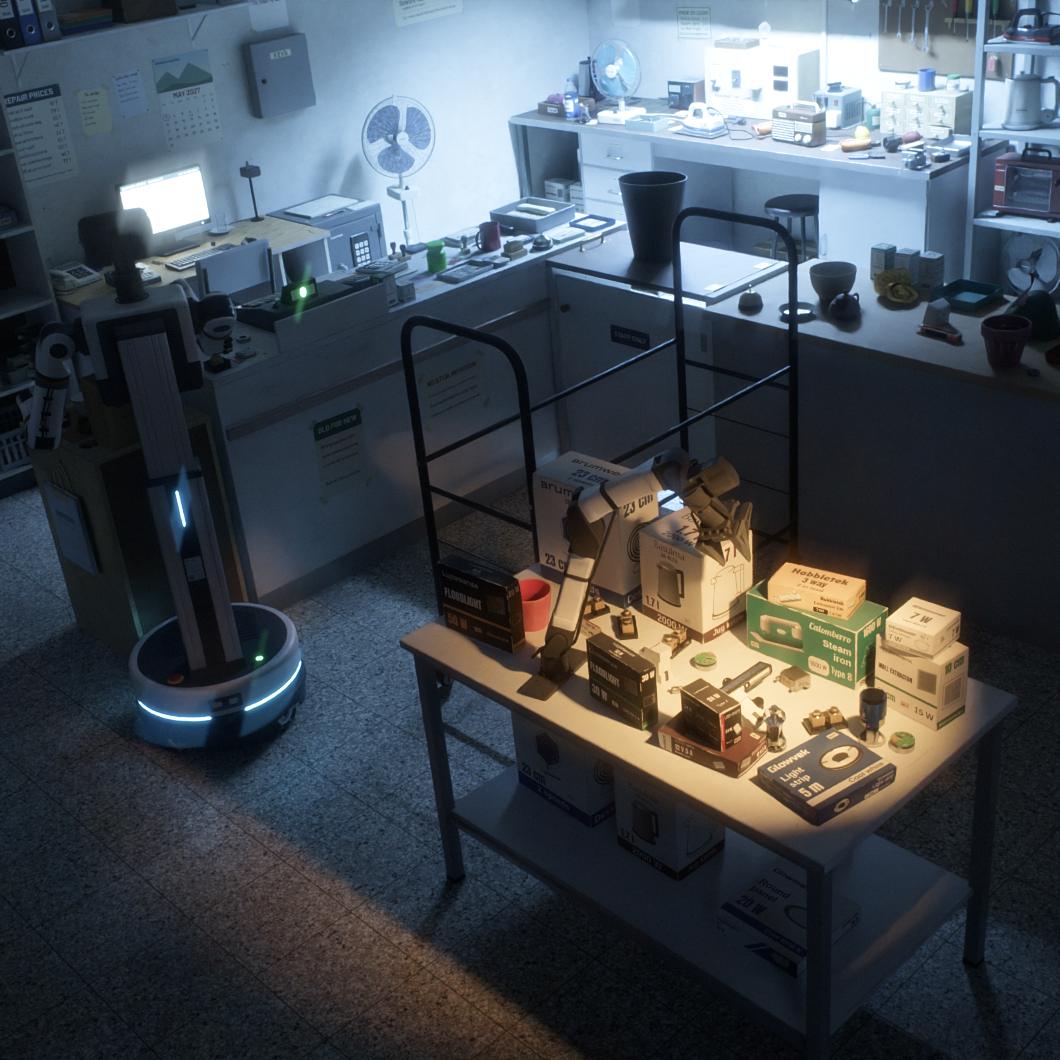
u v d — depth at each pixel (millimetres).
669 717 3055
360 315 4987
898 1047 3169
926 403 4433
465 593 3352
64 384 4029
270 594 5064
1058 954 3364
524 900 3690
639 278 5219
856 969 3068
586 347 5566
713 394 5146
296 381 4877
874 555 4832
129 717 4601
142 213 3888
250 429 4780
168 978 3560
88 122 6306
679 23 7726
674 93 7714
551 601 3525
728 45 7349
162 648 4459
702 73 7748
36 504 6100
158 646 4472
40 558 5650
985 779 3095
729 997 3056
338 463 5109
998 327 4289
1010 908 3509
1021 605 4469
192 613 4195
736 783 2840
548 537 3548
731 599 3300
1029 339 4394
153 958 3627
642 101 8002
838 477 4813
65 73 6172
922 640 2862
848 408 4666
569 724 3066
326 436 5036
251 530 4926
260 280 6435
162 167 6617
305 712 4535
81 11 6039
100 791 4267
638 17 7918
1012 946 3399
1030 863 3640
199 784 4253
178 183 6536
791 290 4490
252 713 4342
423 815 4030
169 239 6626
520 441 5734
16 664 4955
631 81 7441
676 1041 3240
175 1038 3384
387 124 7105
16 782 4346
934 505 4565
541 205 6017
